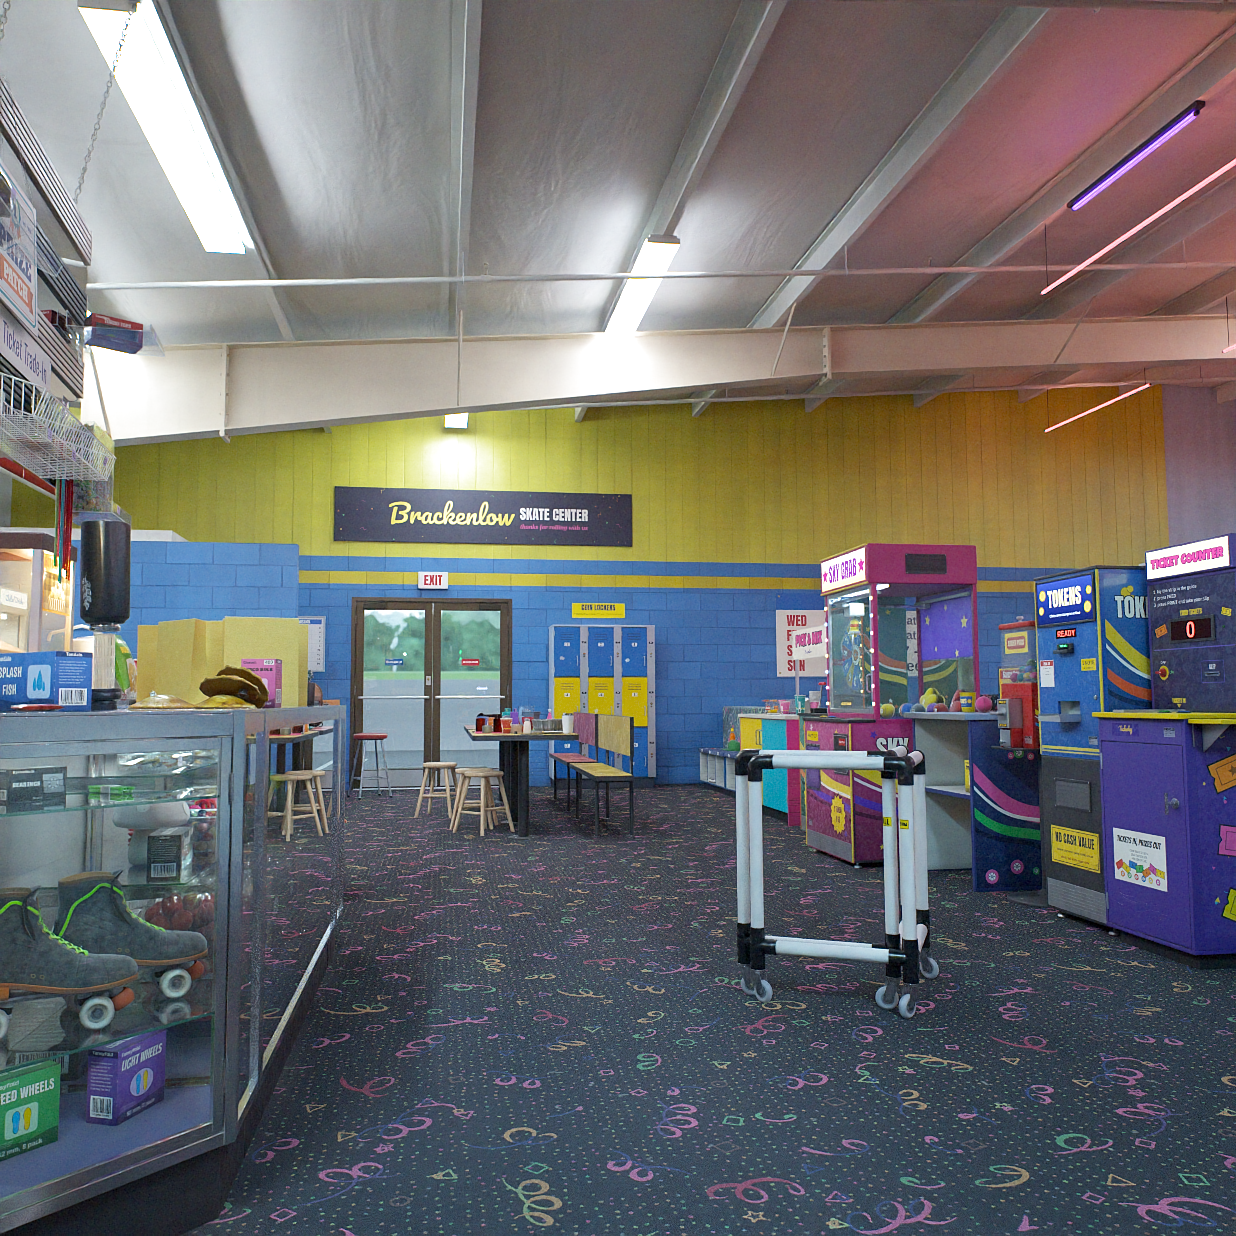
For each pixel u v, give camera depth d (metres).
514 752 8.274
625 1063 2.773
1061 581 4.548
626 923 4.510
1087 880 4.356
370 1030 3.062
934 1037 2.973
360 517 11.574
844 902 4.950
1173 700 4.135
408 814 8.891
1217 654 3.901
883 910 4.758
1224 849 3.710
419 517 11.681
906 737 6.020
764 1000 3.309
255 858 2.231
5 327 3.360
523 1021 3.141
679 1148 2.246
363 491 11.601
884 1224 1.917
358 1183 2.091
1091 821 4.332
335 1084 2.632
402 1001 3.356
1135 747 3.985
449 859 6.356
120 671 4.559
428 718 11.578
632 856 6.439
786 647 12.281
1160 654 4.212
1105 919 4.233
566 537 11.938
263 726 2.239
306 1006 3.204
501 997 3.396
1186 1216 1.941
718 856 6.421
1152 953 3.934
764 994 3.316
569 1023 3.119
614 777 7.208
